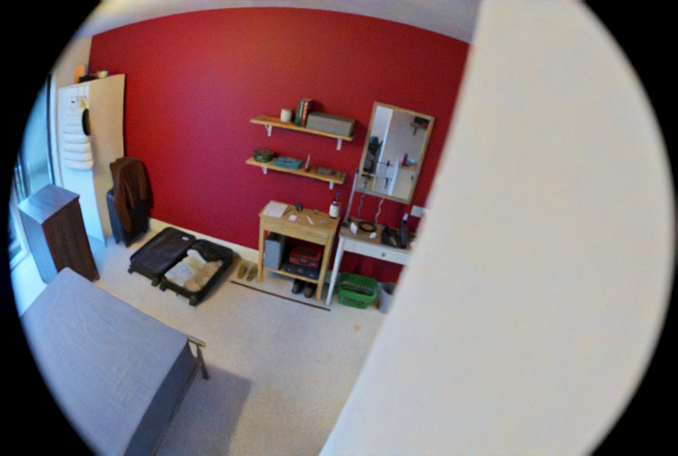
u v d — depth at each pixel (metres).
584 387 0.066
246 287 2.724
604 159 0.083
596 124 0.088
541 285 0.119
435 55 1.889
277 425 1.670
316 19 1.874
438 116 2.120
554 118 0.126
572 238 0.102
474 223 0.232
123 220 2.498
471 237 0.232
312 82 2.140
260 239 2.562
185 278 2.459
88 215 2.444
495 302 0.162
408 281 0.436
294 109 2.267
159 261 2.569
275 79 2.160
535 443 0.076
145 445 0.987
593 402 0.058
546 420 0.078
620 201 0.072
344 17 1.842
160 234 2.877
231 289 2.660
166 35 2.000
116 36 1.980
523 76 0.166
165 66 2.164
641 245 0.058
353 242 2.387
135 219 2.733
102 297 1.531
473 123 0.280
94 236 2.580
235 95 2.261
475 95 0.284
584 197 0.096
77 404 0.856
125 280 2.356
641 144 0.058
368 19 1.827
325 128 2.121
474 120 0.278
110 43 2.021
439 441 0.160
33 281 1.789
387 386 0.363
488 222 0.203
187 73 2.191
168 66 2.164
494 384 0.130
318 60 2.045
